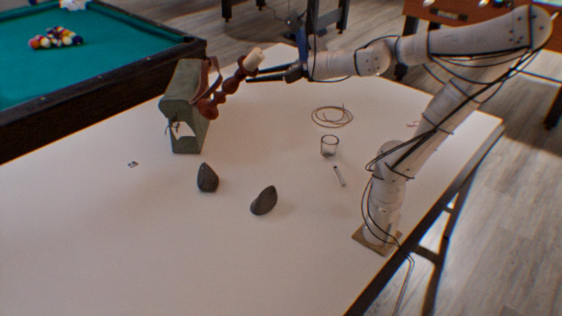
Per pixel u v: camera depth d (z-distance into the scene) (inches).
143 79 88.63
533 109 138.34
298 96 79.52
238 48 172.54
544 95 146.16
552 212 99.97
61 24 108.44
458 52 36.46
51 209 54.45
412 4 134.47
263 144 66.93
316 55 42.66
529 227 95.90
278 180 60.02
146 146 65.81
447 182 60.49
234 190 58.13
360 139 68.63
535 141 123.55
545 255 89.50
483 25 34.70
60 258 48.26
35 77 85.02
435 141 40.33
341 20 183.20
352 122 72.68
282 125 71.44
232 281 46.29
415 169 42.40
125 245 49.98
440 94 39.01
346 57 40.84
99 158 63.14
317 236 51.77
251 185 59.03
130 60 88.59
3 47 96.28
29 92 80.13
